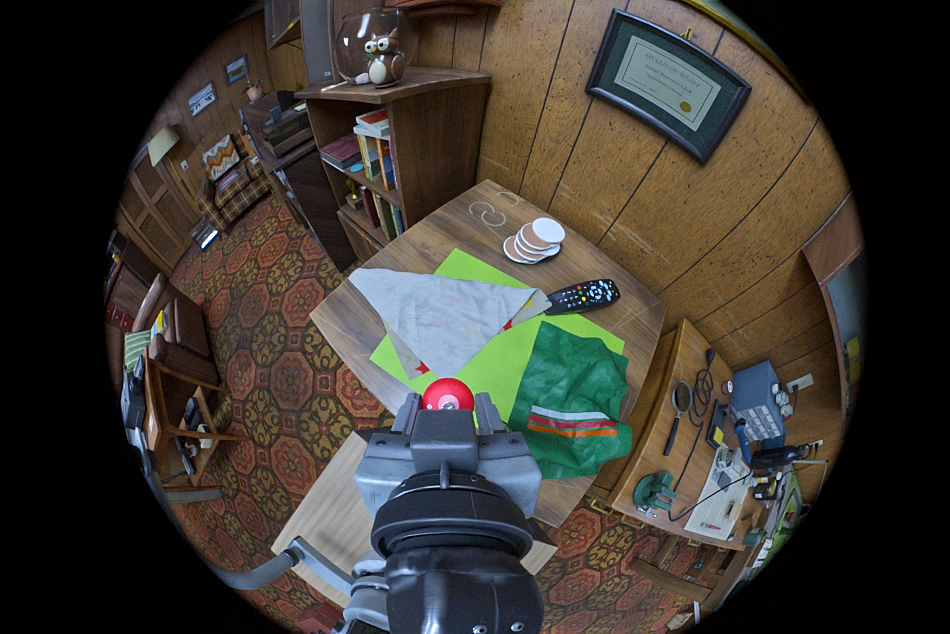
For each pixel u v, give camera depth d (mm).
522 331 437
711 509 248
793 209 135
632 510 281
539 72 333
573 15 175
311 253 1299
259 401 833
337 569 141
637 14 106
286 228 1371
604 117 340
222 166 962
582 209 555
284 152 553
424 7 211
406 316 418
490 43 313
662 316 507
